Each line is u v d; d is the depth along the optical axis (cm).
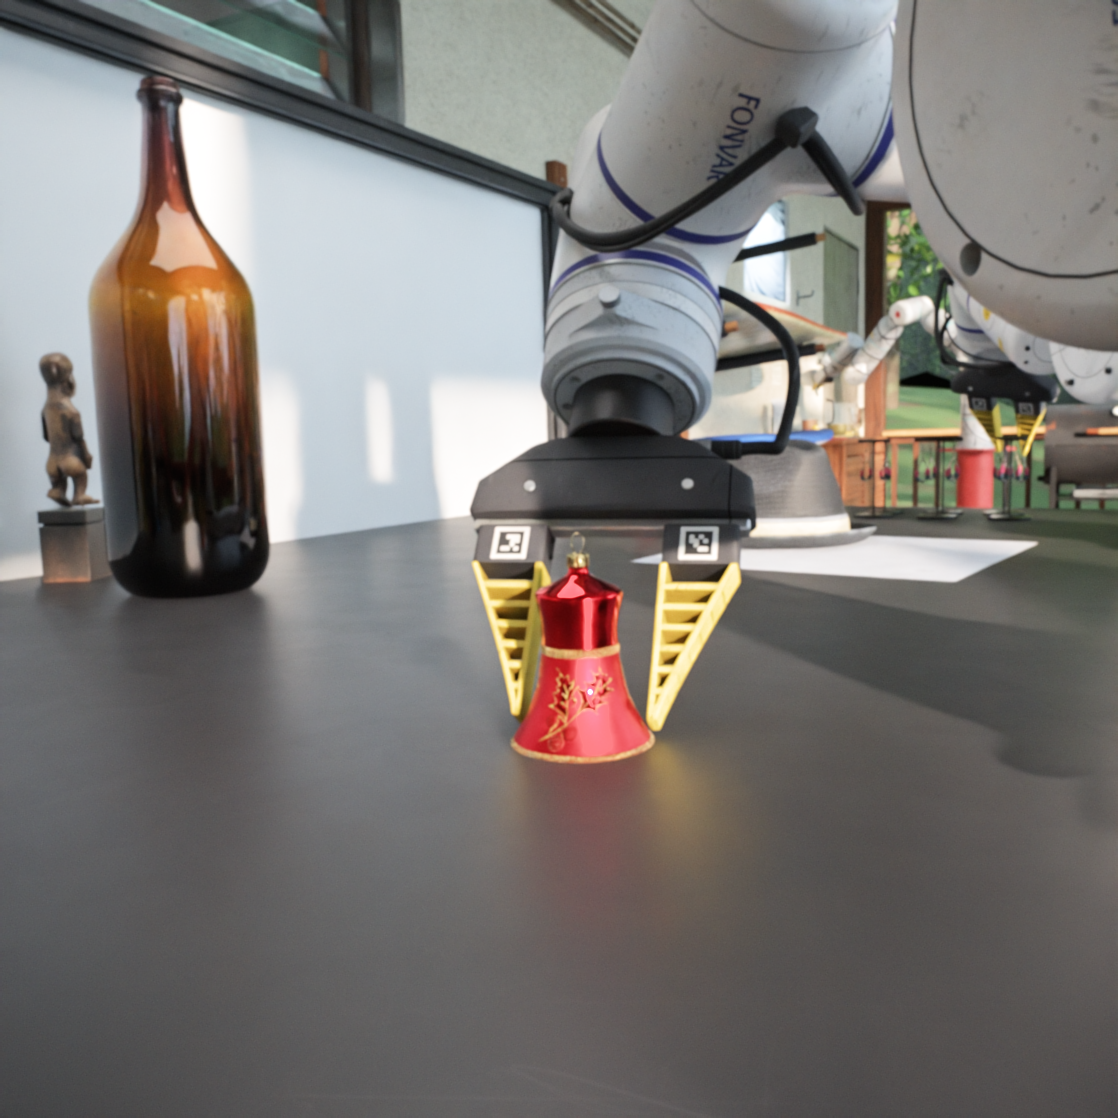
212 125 130.5
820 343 381.1
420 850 34.9
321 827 37.2
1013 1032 23.6
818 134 47.7
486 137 270.1
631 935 28.7
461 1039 23.9
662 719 47.1
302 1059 23.3
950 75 25.3
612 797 39.5
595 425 52.9
